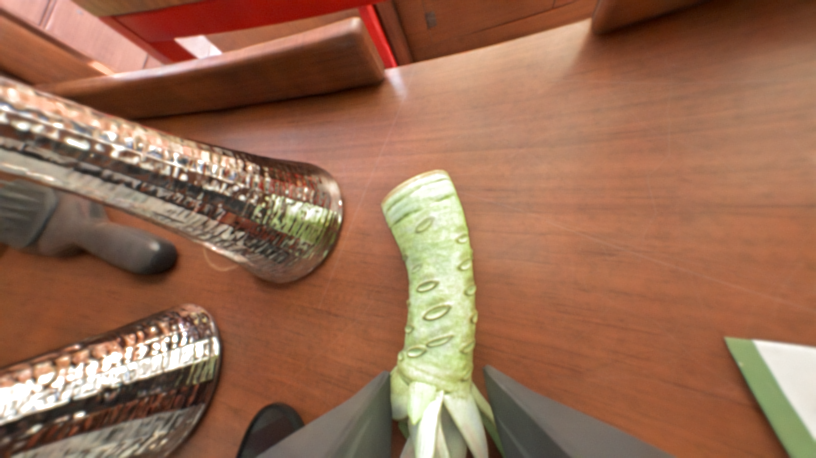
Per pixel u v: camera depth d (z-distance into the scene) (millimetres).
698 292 86
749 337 81
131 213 92
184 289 180
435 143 135
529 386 95
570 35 123
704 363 83
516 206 112
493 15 994
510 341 100
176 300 180
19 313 239
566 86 117
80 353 126
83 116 78
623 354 88
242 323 153
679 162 96
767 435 77
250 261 125
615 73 111
